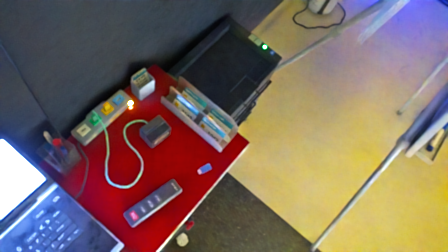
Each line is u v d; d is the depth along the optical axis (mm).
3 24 605
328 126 2051
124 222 963
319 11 2315
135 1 884
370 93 2193
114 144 1039
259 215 1785
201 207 1750
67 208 930
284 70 2146
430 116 1012
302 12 2347
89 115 1032
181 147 1071
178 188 1007
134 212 960
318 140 2005
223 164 1074
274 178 1874
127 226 960
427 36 2463
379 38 2378
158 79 1144
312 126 2033
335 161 1974
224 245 1701
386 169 2011
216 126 1067
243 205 1790
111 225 954
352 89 2181
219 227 1729
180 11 1130
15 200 870
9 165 804
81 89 960
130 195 992
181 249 1661
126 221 965
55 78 830
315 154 1969
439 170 2070
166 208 996
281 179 1878
